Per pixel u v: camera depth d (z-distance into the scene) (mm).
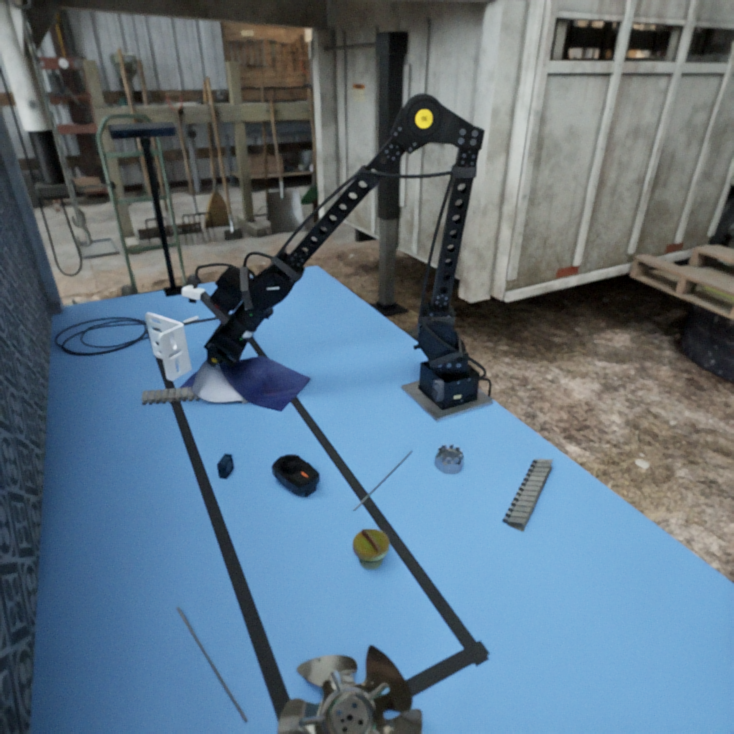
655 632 649
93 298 3698
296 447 969
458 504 841
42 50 5983
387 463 929
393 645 634
